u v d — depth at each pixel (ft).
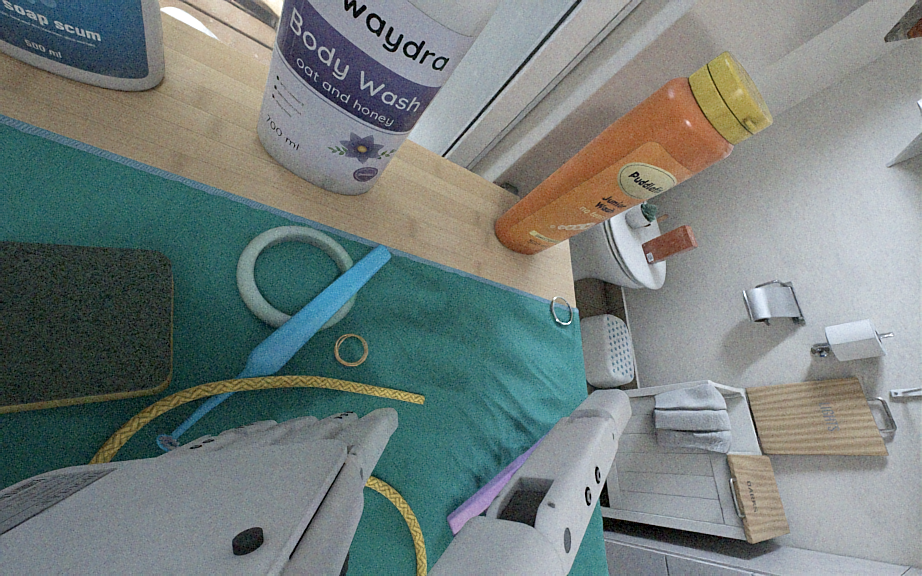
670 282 5.568
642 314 5.819
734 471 3.485
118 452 0.548
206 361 0.646
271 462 0.281
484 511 0.839
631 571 3.738
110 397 0.529
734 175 5.177
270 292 0.745
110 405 0.558
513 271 1.208
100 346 0.496
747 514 3.346
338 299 0.756
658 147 0.794
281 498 0.228
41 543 0.204
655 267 4.625
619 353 5.341
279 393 0.697
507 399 1.017
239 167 0.791
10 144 0.587
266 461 0.283
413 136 2.332
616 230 4.359
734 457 3.552
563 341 1.237
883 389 3.561
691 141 0.768
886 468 3.429
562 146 1.263
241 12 2.039
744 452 3.866
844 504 3.589
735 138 0.777
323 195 0.888
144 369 0.515
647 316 5.741
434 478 0.822
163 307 0.549
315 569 0.213
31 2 0.540
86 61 0.629
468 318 1.028
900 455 3.380
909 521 3.251
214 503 0.229
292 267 0.786
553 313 1.246
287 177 0.848
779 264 4.492
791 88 4.556
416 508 0.778
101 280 0.518
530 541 0.185
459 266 1.075
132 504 0.237
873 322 3.723
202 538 0.195
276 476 0.258
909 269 3.609
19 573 0.181
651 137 0.786
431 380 0.897
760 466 3.828
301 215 0.839
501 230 1.177
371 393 0.781
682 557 3.417
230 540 0.192
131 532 0.206
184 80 0.781
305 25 0.572
